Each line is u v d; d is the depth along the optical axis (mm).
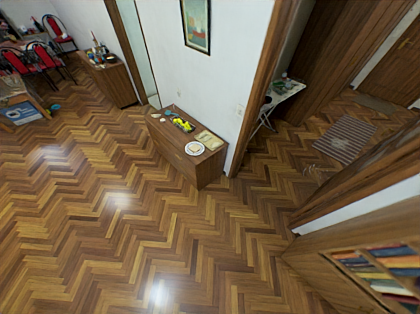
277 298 1500
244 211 1998
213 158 1761
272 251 1734
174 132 1858
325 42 2004
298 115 2786
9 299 1492
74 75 4143
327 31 1936
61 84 3866
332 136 2795
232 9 959
